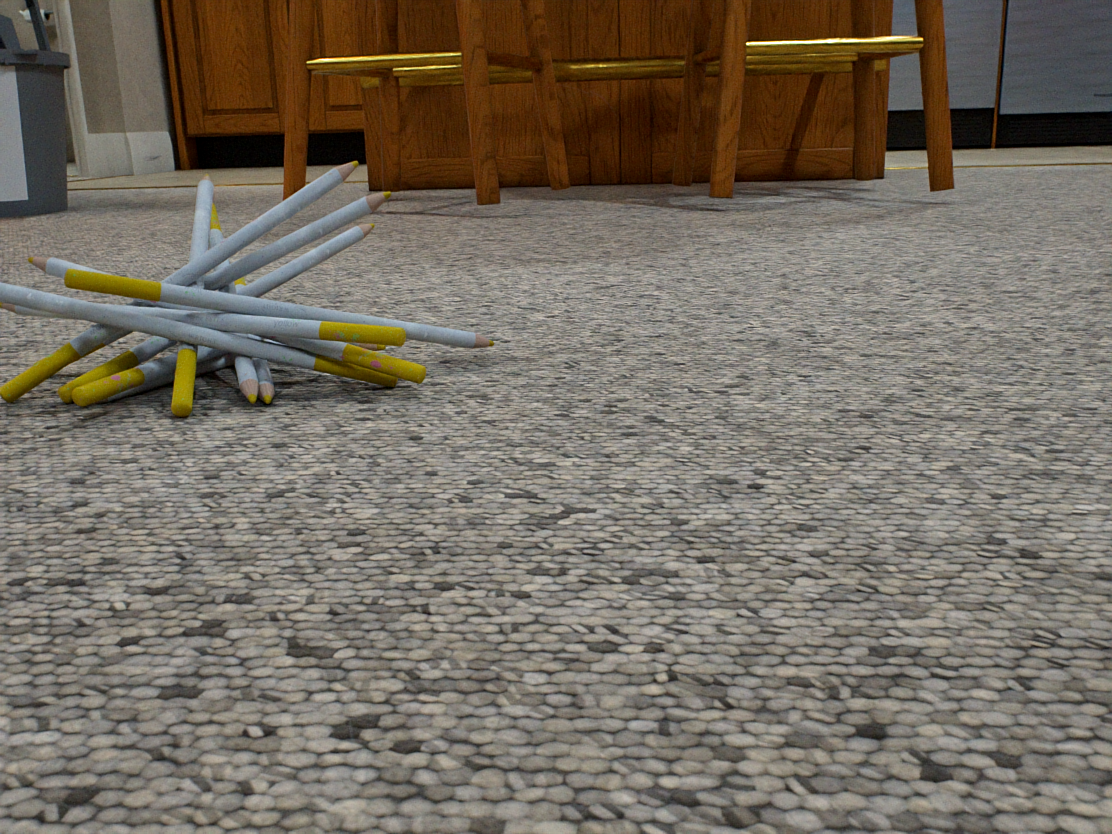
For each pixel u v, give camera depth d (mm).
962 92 3110
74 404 463
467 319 637
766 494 327
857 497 322
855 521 304
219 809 183
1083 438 373
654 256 904
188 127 3323
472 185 1943
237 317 457
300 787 188
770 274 782
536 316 640
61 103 1650
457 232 1156
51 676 230
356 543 298
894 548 284
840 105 1854
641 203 1480
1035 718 203
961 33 3066
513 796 184
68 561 292
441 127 1921
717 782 186
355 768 193
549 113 1536
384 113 1618
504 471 356
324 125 3286
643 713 209
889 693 213
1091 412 405
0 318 691
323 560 287
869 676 220
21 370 534
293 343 463
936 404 422
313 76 3248
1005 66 3085
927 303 645
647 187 1826
